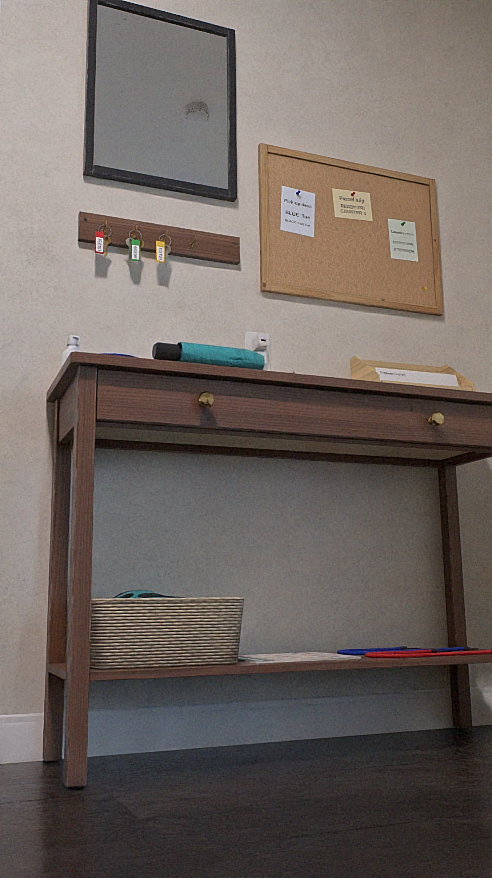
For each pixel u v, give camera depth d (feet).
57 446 5.926
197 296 6.771
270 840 3.674
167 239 6.700
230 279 6.915
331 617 6.681
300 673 6.491
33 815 4.168
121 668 5.089
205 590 6.328
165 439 6.101
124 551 6.151
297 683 6.466
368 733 6.573
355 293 7.313
